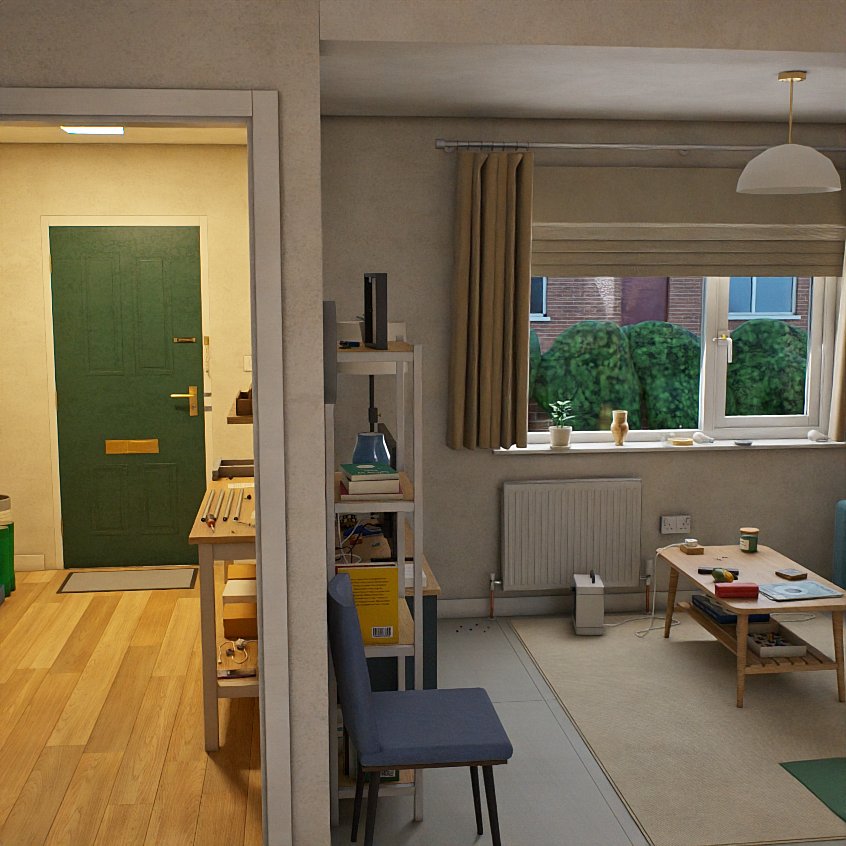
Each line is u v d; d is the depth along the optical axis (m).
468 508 5.598
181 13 2.586
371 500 3.419
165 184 6.388
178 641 5.298
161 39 2.588
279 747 2.825
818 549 5.841
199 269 6.470
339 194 5.329
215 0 2.591
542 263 5.452
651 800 3.655
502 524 5.565
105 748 4.091
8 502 6.261
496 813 3.062
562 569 5.596
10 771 3.896
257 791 3.747
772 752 4.018
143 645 5.241
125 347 6.479
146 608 5.827
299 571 2.787
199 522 4.167
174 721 4.342
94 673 4.868
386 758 2.956
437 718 3.173
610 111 5.160
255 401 2.721
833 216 5.569
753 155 5.532
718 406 5.860
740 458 5.727
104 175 6.343
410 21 2.647
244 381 6.582
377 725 3.124
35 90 2.558
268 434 2.721
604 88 4.525
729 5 2.728
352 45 2.692
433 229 5.400
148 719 4.360
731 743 4.099
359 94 4.665
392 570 3.463
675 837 3.411
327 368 2.944
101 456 6.544
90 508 6.575
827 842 3.388
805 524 5.815
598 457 5.641
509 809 3.616
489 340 5.342
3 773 3.879
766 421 5.901
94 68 2.580
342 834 3.455
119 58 2.583
